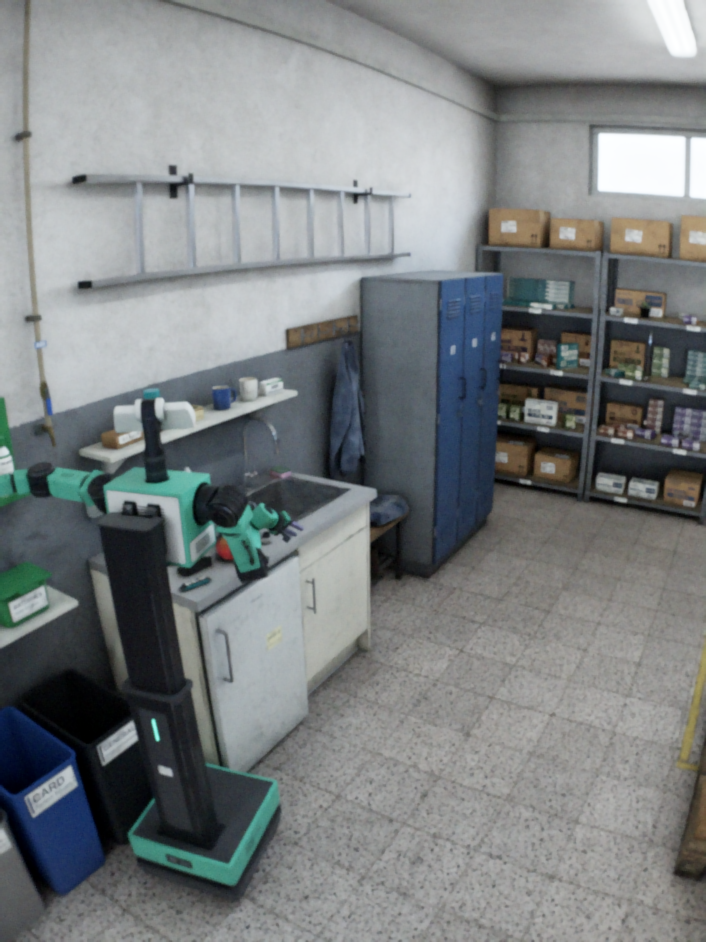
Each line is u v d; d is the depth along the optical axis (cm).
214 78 253.0
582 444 576.4
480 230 525.3
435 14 323.9
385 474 417.9
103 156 217.5
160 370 267.0
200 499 174.5
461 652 350.5
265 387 307.5
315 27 299.6
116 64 209.6
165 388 271.4
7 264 195.5
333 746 283.5
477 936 191.8
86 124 207.0
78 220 215.8
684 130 457.0
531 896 206.0
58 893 198.2
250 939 190.4
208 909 200.8
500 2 297.9
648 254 459.6
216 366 295.8
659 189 486.6
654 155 478.6
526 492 564.0
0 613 200.7
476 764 271.6
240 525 176.2
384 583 421.4
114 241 232.2
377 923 198.1
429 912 202.0
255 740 264.7
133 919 193.5
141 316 252.2
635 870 212.0
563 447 586.3
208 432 299.4
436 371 378.7
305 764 272.6
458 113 455.7
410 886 212.9
